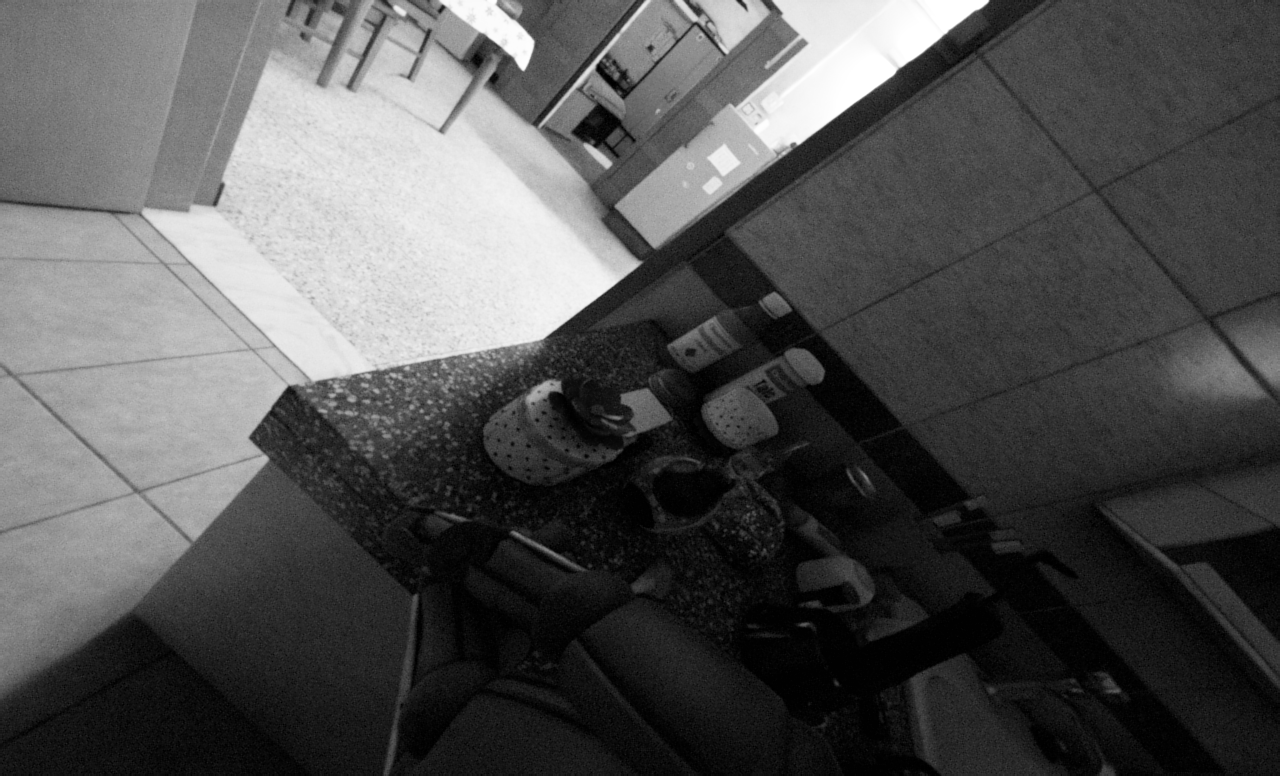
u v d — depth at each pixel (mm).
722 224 533
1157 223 396
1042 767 518
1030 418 495
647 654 59
